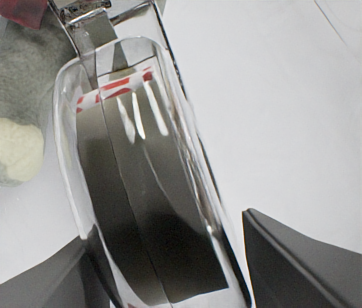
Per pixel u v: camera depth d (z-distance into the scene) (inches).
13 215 10.58
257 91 13.20
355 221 13.80
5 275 10.36
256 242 3.48
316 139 13.69
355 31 14.68
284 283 2.83
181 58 12.52
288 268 2.70
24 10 8.91
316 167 13.56
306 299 2.43
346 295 2.08
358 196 13.95
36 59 9.44
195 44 12.71
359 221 13.85
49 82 9.58
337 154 13.88
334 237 13.47
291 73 13.68
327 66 14.15
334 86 14.16
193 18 12.79
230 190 12.52
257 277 3.59
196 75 12.61
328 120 13.92
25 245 10.58
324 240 13.34
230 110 12.83
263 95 13.25
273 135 13.20
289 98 13.54
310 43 14.04
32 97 9.47
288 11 13.91
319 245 2.80
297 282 2.56
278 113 13.35
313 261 2.55
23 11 8.91
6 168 8.93
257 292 3.67
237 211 12.51
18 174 9.00
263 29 13.54
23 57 9.43
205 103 12.59
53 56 9.53
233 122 12.81
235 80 13.00
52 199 10.91
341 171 13.85
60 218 10.92
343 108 14.17
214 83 12.76
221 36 13.03
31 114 9.29
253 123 13.03
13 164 8.87
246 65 13.19
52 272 3.04
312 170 13.50
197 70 12.64
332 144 13.86
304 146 13.51
